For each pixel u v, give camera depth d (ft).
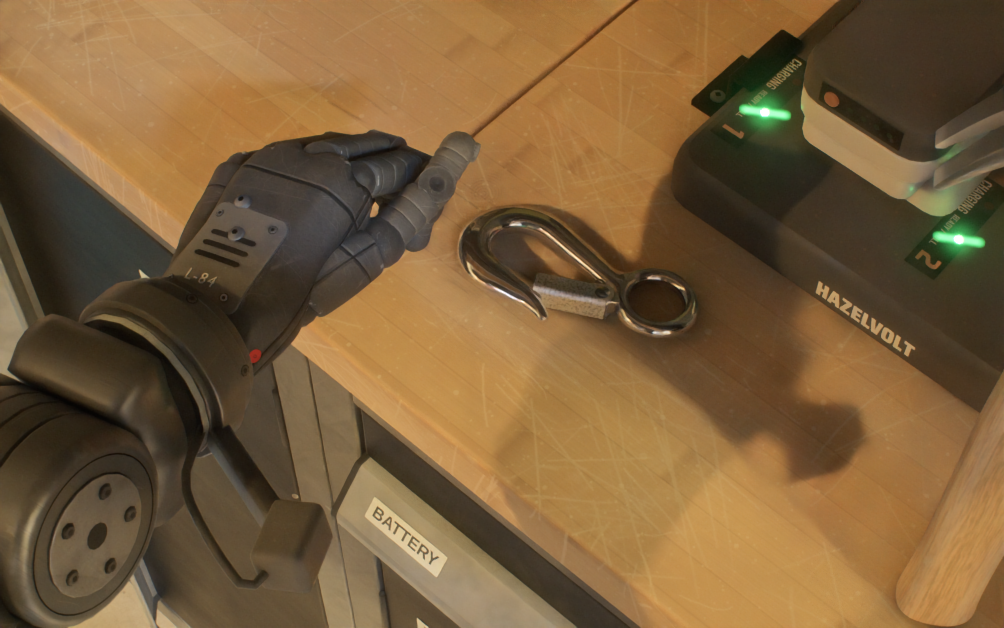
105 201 3.024
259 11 2.931
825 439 2.445
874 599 2.300
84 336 1.729
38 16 2.928
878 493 2.394
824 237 2.513
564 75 2.845
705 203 2.604
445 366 2.514
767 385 2.497
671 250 2.637
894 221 2.531
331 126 2.779
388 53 2.873
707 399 2.483
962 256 2.494
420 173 2.023
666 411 2.471
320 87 2.829
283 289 1.859
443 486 2.723
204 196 1.975
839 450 2.434
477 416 2.465
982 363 2.390
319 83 2.834
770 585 2.312
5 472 1.577
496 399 2.482
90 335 1.733
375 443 2.822
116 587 1.705
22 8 2.939
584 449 2.435
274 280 1.856
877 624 2.278
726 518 2.372
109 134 2.770
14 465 1.580
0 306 3.986
